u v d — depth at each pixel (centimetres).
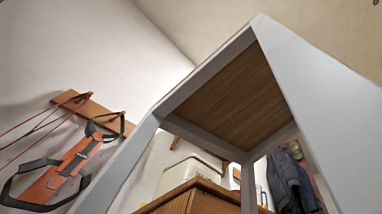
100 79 77.3
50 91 59.2
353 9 185.0
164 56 132.5
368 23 199.2
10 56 55.0
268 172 179.0
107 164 23.6
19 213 41.4
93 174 57.4
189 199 46.3
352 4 181.7
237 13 158.1
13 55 55.8
